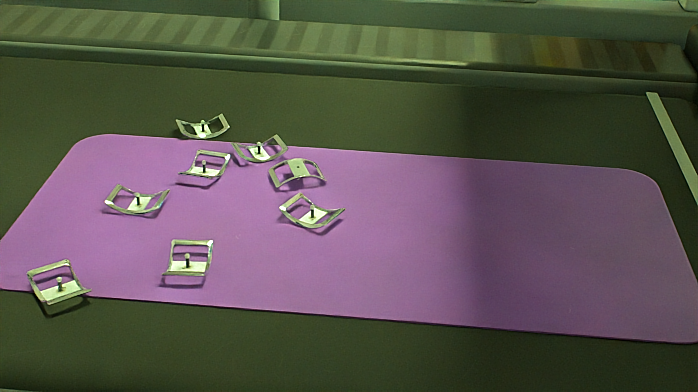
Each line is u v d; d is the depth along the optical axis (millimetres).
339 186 774
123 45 1021
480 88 964
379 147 842
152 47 1019
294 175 764
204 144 834
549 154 839
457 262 681
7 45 1031
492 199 763
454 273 669
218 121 879
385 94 944
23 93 922
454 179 790
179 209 735
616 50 1040
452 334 611
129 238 697
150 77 966
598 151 847
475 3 1167
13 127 856
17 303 627
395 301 638
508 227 726
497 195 769
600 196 772
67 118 876
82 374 571
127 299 633
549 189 780
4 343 591
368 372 576
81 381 568
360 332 610
